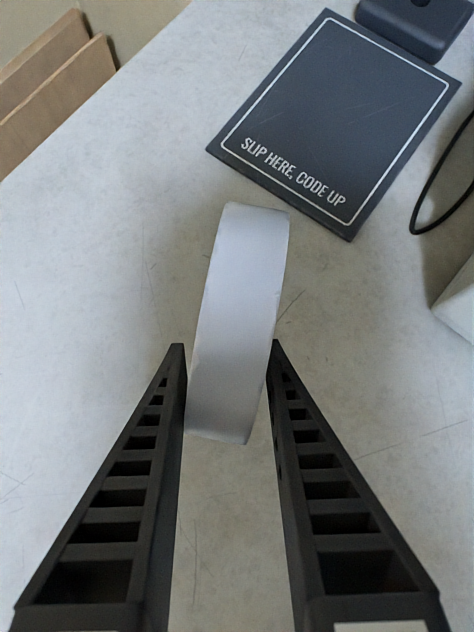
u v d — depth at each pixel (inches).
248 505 11.25
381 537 3.24
